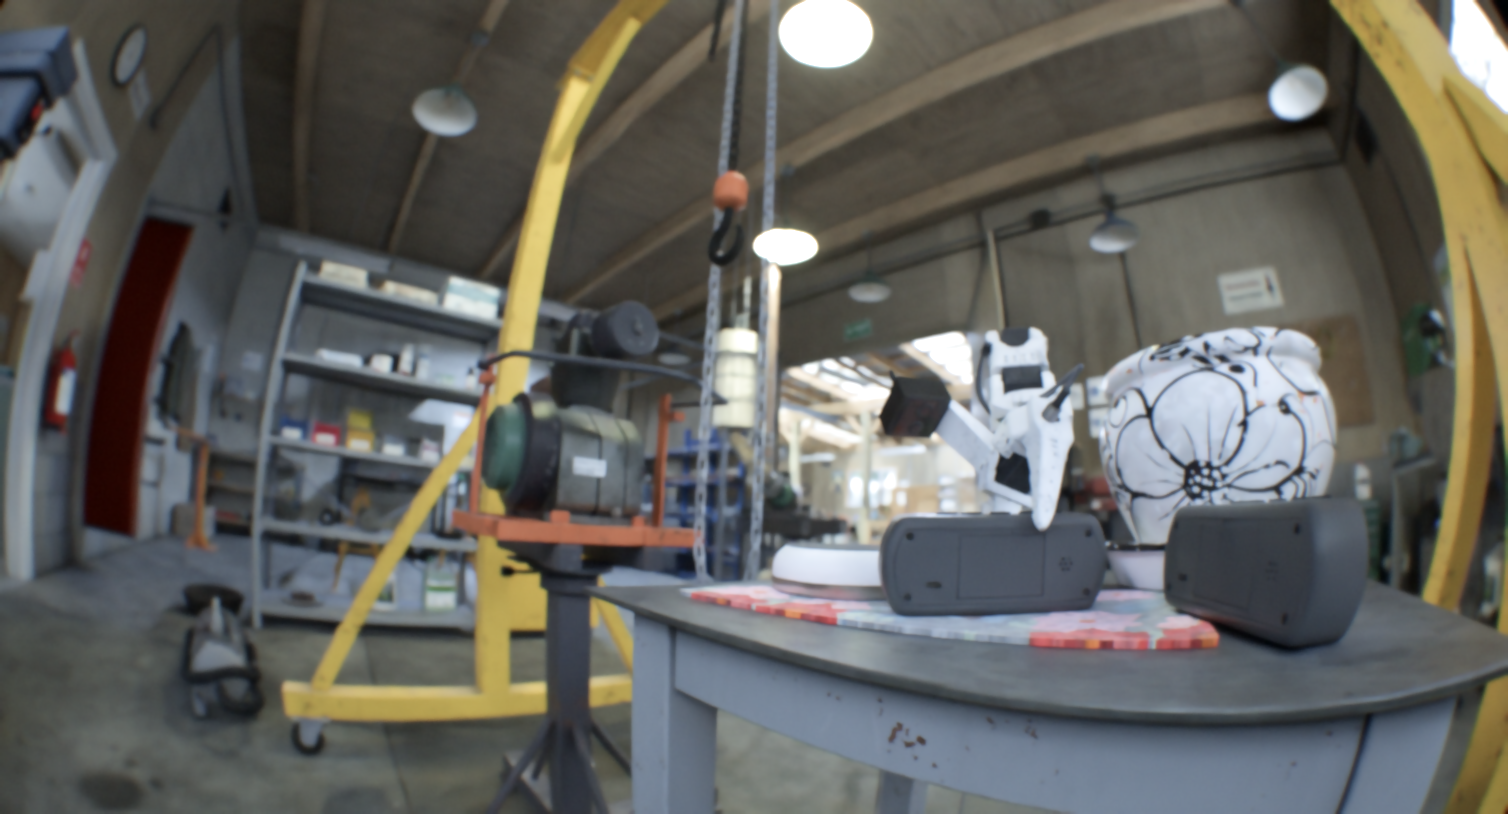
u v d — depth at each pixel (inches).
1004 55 95.91
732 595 14.76
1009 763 6.89
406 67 103.77
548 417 34.40
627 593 14.86
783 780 49.48
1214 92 86.29
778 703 10.83
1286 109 51.53
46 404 30.69
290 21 72.53
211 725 28.56
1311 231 82.04
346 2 74.84
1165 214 120.20
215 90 70.49
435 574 95.32
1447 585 5.89
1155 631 7.58
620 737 58.52
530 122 136.11
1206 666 5.41
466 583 158.47
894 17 96.32
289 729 36.46
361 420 200.69
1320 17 41.36
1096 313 137.09
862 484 382.06
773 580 16.44
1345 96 50.29
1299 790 3.05
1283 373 9.40
